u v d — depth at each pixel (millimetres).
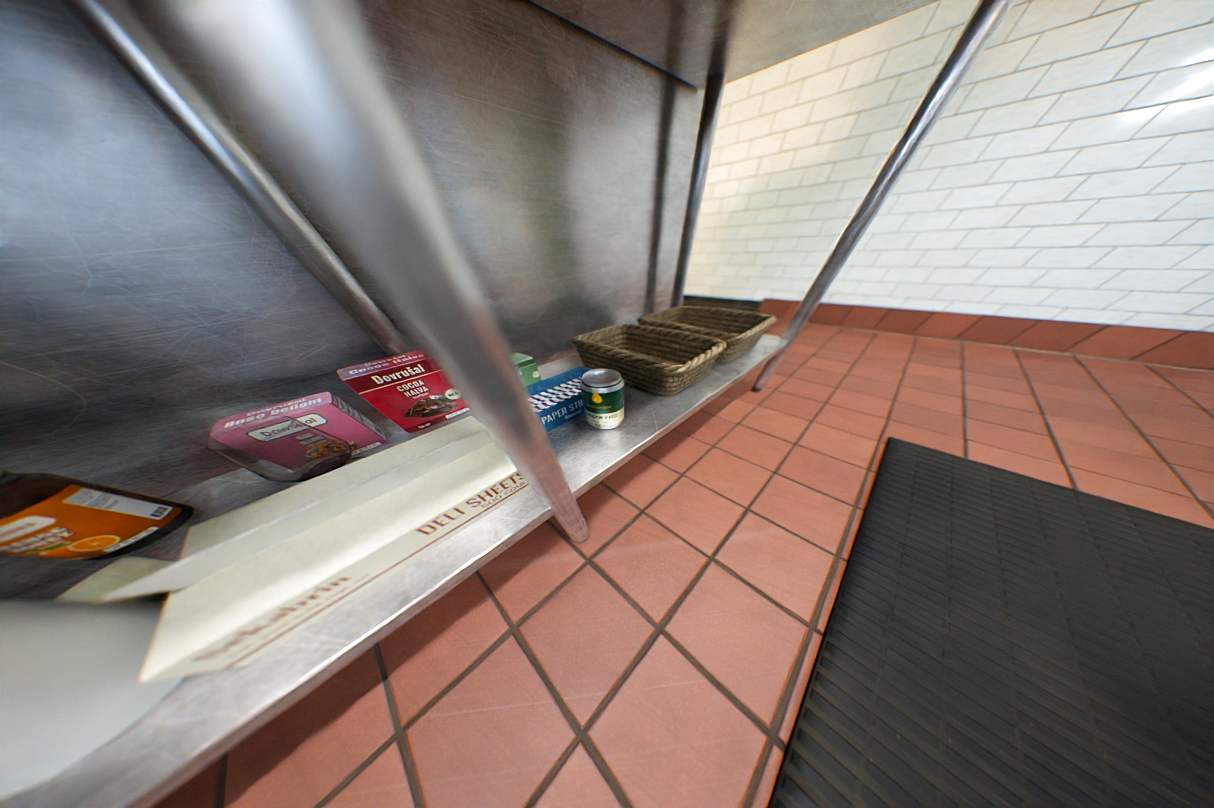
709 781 260
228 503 322
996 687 298
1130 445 609
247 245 298
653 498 547
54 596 239
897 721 281
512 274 514
